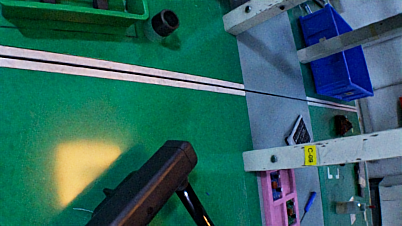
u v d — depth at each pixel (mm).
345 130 908
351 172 967
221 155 458
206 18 515
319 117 818
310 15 863
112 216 227
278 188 535
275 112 622
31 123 262
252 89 573
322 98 876
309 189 671
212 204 418
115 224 220
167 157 283
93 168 301
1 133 238
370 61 2889
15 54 262
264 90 608
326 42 731
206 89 468
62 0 310
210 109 464
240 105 528
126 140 340
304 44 870
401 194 2069
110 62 347
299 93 745
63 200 267
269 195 508
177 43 444
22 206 236
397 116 2629
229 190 453
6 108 246
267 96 611
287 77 711
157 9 429
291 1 447
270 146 575
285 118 651
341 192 845
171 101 407
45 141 269
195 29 484
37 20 286
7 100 248
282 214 538
